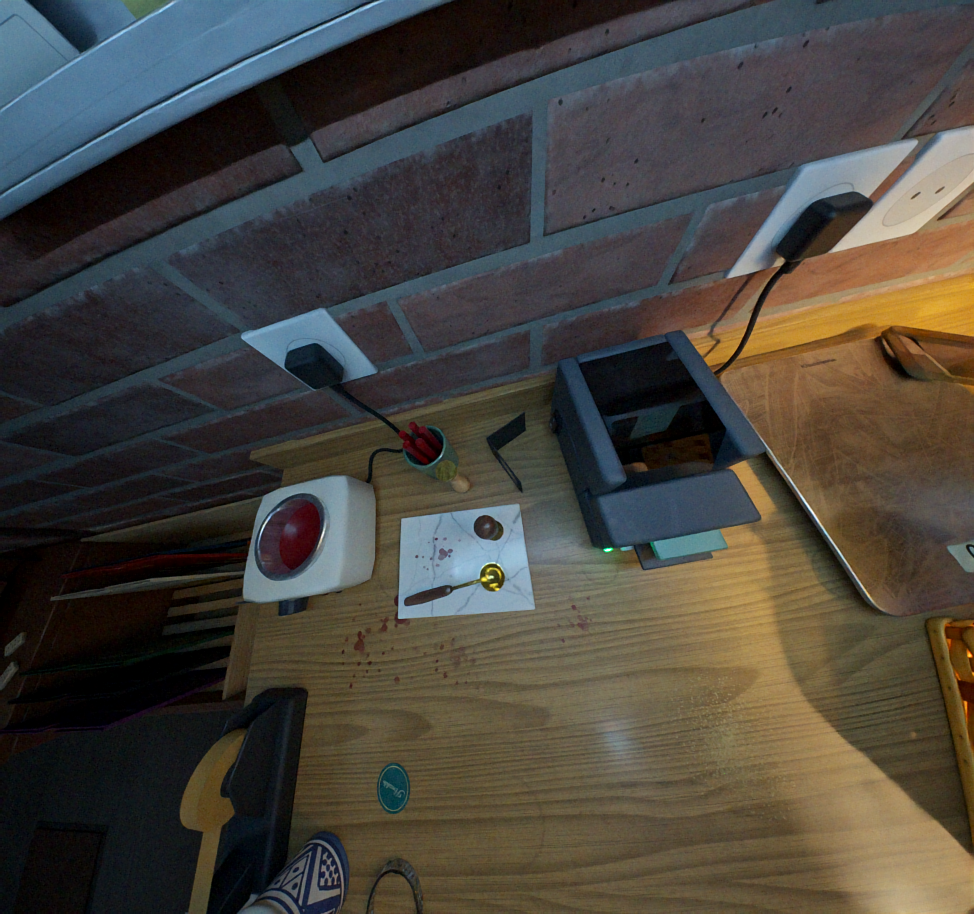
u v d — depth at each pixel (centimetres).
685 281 23.8
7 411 23.1
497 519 32.0
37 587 56.8
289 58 8.8
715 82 12.4
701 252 21.0
